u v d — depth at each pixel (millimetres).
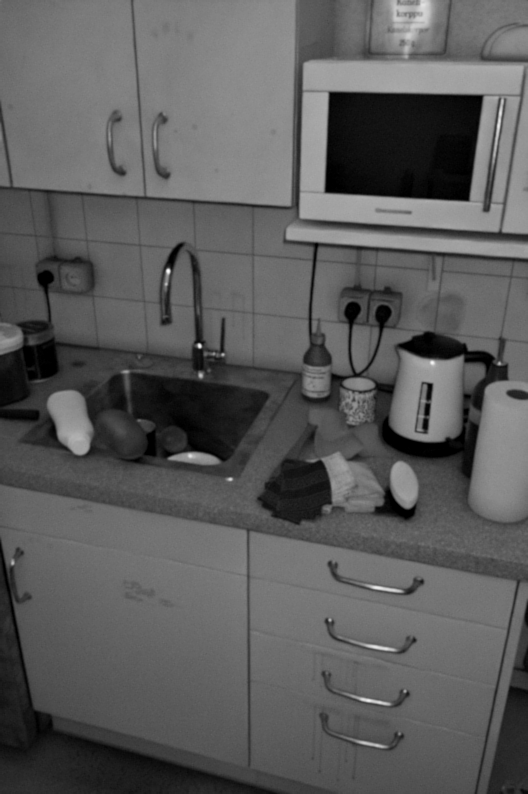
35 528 1570
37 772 1872
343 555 1364
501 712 1418
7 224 1935
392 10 1263
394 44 1281
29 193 1876
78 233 1886
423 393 1467
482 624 1344
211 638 1562
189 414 1880
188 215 1777
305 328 1818
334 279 1741
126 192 1454
